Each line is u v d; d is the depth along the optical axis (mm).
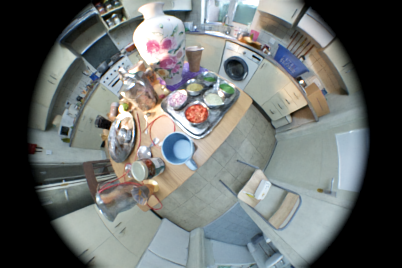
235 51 551
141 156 252
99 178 276
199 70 368
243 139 1035
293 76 256
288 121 684
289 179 389
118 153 262
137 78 141
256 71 603
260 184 463
